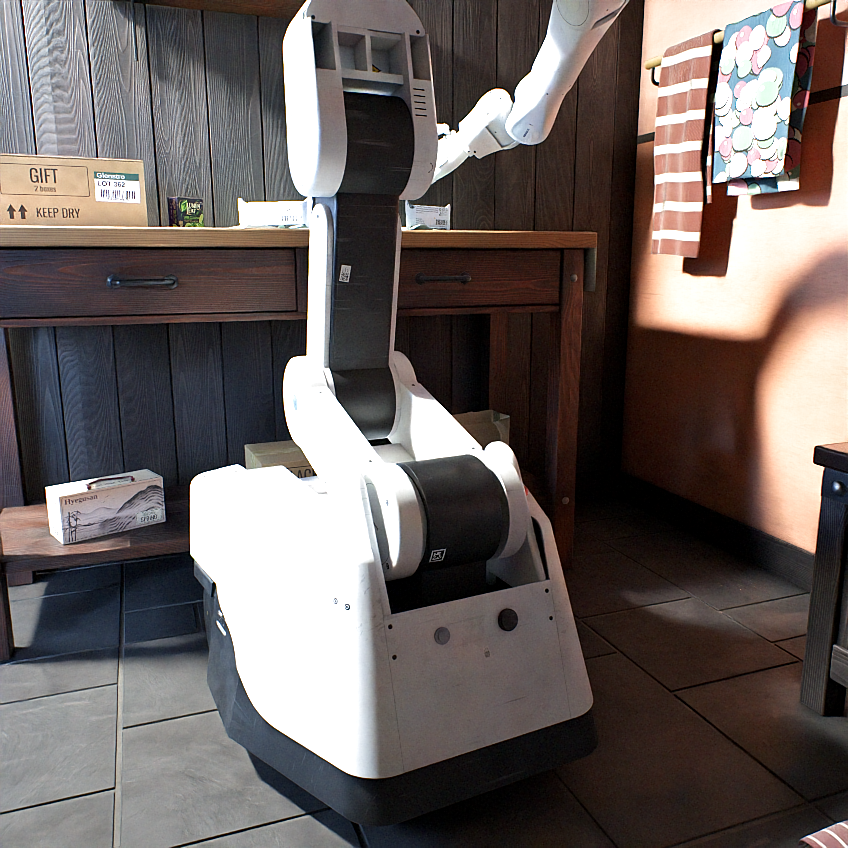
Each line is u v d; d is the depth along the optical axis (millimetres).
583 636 1541
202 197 1834
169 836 1009
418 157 1172
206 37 1771
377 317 1280
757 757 1165
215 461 1965
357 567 971
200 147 1812
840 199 1602
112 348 1827
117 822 1039
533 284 1699
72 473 1849
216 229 1421
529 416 2267
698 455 2072
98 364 1823
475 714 1002
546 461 1848
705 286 1998
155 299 1430
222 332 1910
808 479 1734
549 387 1807
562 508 1834
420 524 981
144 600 1711
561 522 1840
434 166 1191
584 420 2335
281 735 1043
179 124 1787
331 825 1028
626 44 2144
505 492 1043
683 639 1528
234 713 1112
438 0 1941
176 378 1893
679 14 2014
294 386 1310
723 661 1444
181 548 1546
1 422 1712
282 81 1847
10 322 1358
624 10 2123
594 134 2164
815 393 1698
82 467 1855
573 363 1768
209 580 1265
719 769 1138
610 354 2321
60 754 1178
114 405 1853
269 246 1462
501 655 1029
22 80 1662
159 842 999
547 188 2145
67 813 1052
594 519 2237
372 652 958
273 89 1844
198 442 1941
